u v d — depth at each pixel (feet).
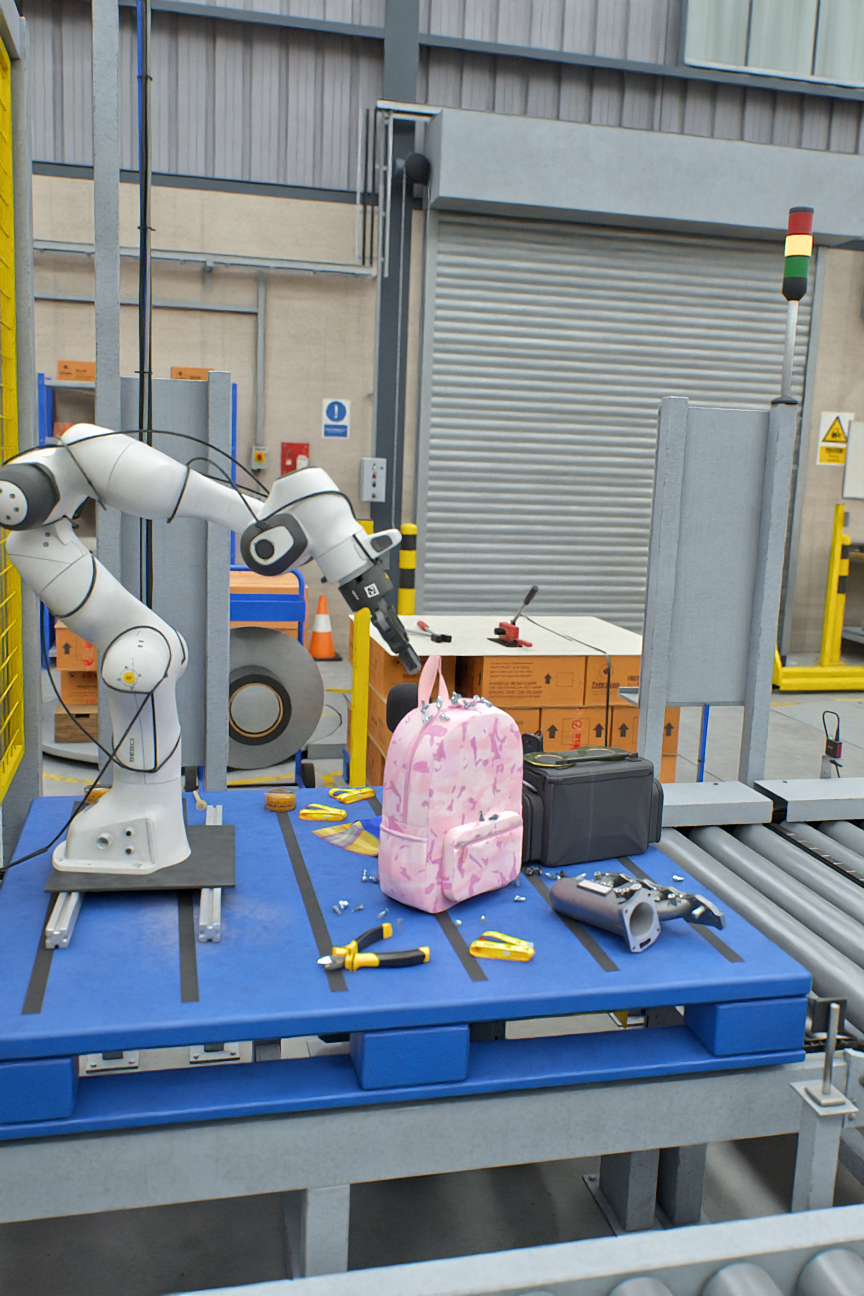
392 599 27.439
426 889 5.809
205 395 8.301
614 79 27.222
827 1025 5.099
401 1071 4.966
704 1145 7.105
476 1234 7.038
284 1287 3.858
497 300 26.619
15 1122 4.614
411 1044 4.955
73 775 16.443
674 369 27.963
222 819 7.270
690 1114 5.448
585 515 28.123
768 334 28.365
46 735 17.615
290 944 5.462
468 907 6.001
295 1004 4.870
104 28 7.591
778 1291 3.972
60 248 23.629
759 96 28.124
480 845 5.919
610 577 28.581
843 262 28.694
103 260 7.833
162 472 5.573
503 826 6.054
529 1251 4.082
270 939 5.509
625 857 6.859
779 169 26.169
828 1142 5.118
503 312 26.705
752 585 9.601
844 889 7.824
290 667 15.043
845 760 19.082
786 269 9.086
